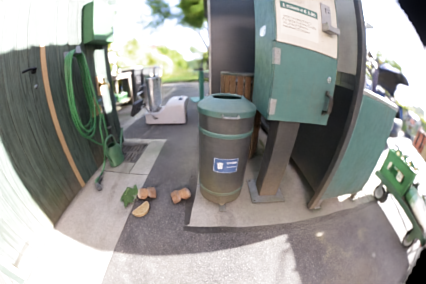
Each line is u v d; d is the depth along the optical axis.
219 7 1.158
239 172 0.828
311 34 0.400
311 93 0.538
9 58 0.276
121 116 2.847
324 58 0.441
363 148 0.554
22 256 0.314
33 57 0.459
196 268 0.610
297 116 0.604
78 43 0.832
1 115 0.327
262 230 0.778
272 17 0.413
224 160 0.763
